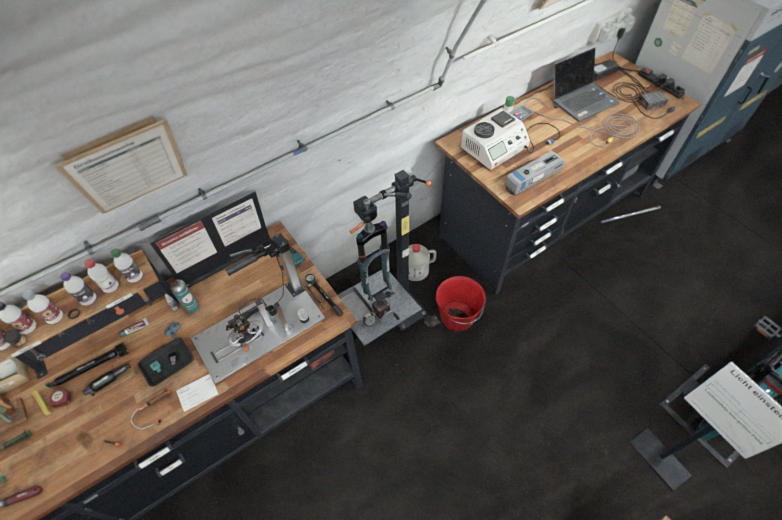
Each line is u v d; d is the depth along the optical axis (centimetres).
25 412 208.0
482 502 261.4
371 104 238.3
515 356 306.8
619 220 363.8
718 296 326.1
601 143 289.3
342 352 264.7
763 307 320.7
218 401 209.4
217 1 109.0
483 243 311.9
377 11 167.0
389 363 306.7
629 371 299.2
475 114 311.3
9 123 116.1
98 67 112.6
